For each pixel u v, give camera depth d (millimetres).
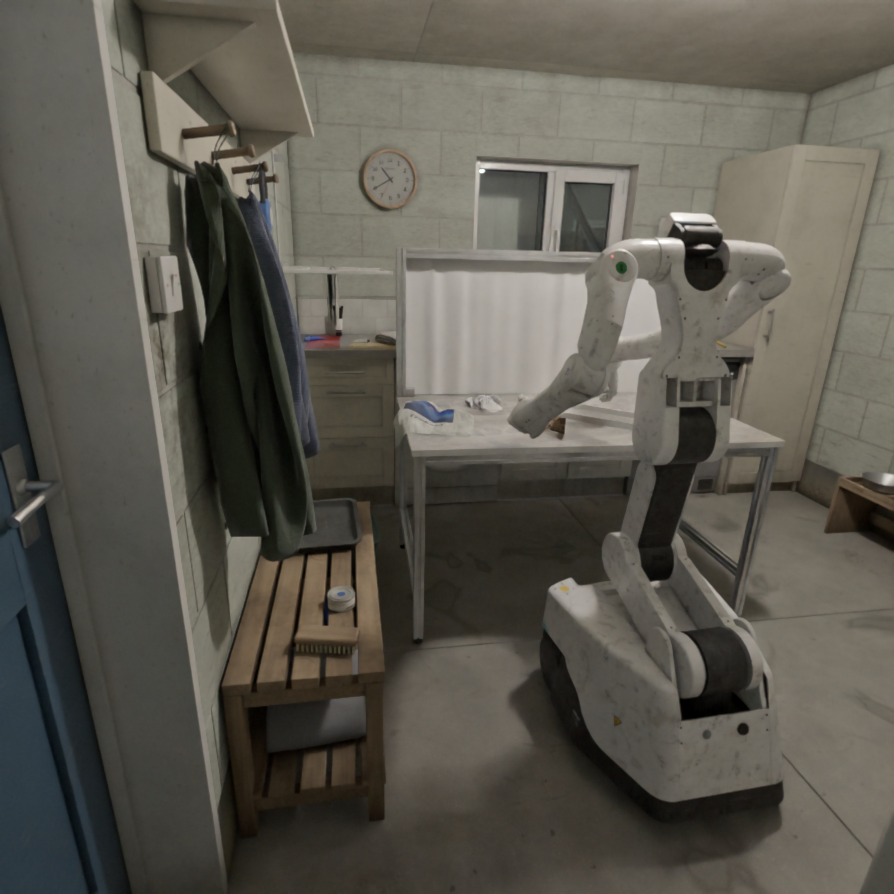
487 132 3144
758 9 2285
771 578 2556
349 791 1370
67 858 945
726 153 3387
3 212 749
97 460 882
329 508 2071
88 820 992
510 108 3123
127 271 804
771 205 3015
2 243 759
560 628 1691
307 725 1443
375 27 2553
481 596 2367
